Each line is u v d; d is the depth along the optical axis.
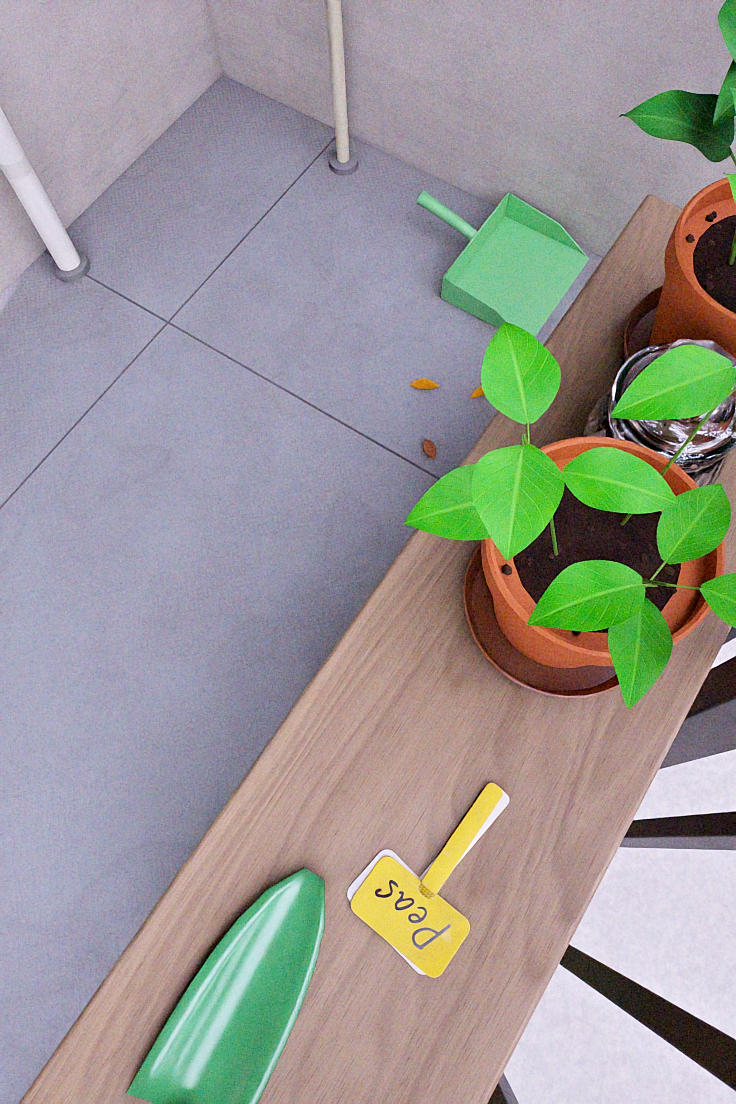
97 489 1.370
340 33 1.362
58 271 1.528
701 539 0.315
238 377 1.449
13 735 1.218
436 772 0.456
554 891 0.432
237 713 1.224
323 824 0.446
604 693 0.471
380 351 1.465
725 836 0.416
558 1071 1.511
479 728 0.464
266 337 1.480
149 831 1.163
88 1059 0.406
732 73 0.373
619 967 1.574
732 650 1.805
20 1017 1.078
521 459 0.261
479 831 0.442
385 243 1.558
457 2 1.272
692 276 0.442
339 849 0.441
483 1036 0.407
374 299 1.509
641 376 0.302
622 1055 1.519
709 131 0.392
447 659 0.480
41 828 1.167
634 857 1.648
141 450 1.397
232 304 1.509
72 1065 0.405
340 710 0.470
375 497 1.356
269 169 1.633
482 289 1.508
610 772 0.454
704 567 0.395
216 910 0.431
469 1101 0.397
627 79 1.214
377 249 1.553
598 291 0.578
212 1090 0.397
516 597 0.392
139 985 0.418
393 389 1.434
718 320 0.439
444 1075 0.401
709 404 0.298
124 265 1.548
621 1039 1.529
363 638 0.486
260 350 1.470
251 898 0.433
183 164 1.642
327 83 1.579
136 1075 0.391
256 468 1.380
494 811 0.446
